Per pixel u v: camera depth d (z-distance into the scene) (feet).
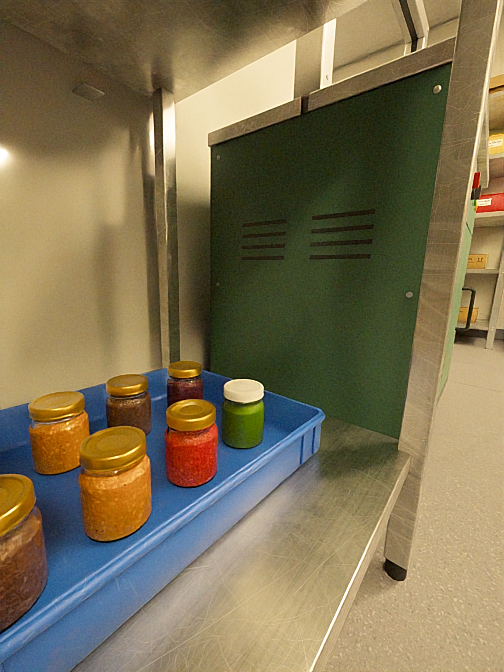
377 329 1.756
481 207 6.611
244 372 2.474
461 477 2.338
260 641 0.662
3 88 1.623
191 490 1.098
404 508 1.437
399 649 1.244
